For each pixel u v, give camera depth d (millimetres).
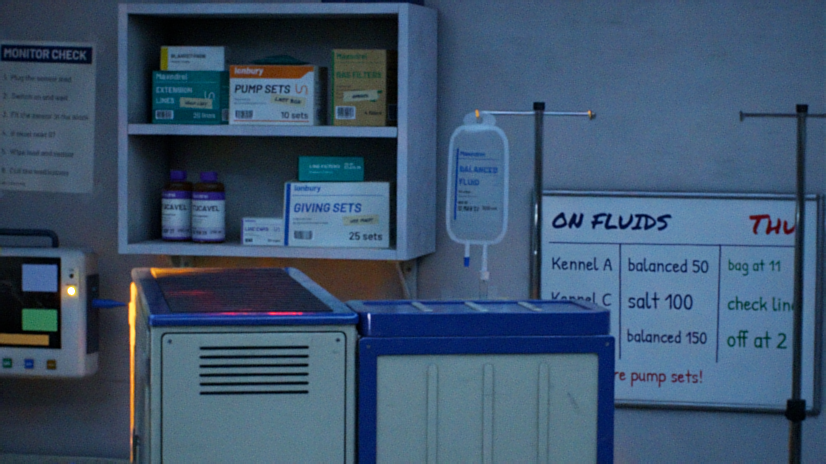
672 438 4061
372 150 4130
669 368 4045
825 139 3967
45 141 4291
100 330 4291
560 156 4074
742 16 3986
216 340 2628
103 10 4250
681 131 4023
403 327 2664
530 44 4073
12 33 4293
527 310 2709
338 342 2653
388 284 4160
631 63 4035
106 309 4286
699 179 4021
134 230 4032
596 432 2716
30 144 4298
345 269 4177
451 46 4106
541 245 3824
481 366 2686
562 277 4078
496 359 2689
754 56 3986
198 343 2625
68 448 4321
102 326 4290
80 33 4263
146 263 4262
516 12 4075
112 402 4295
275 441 2648
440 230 4132
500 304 2821
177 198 4054
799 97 3973
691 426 4052
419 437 2679
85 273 4103
